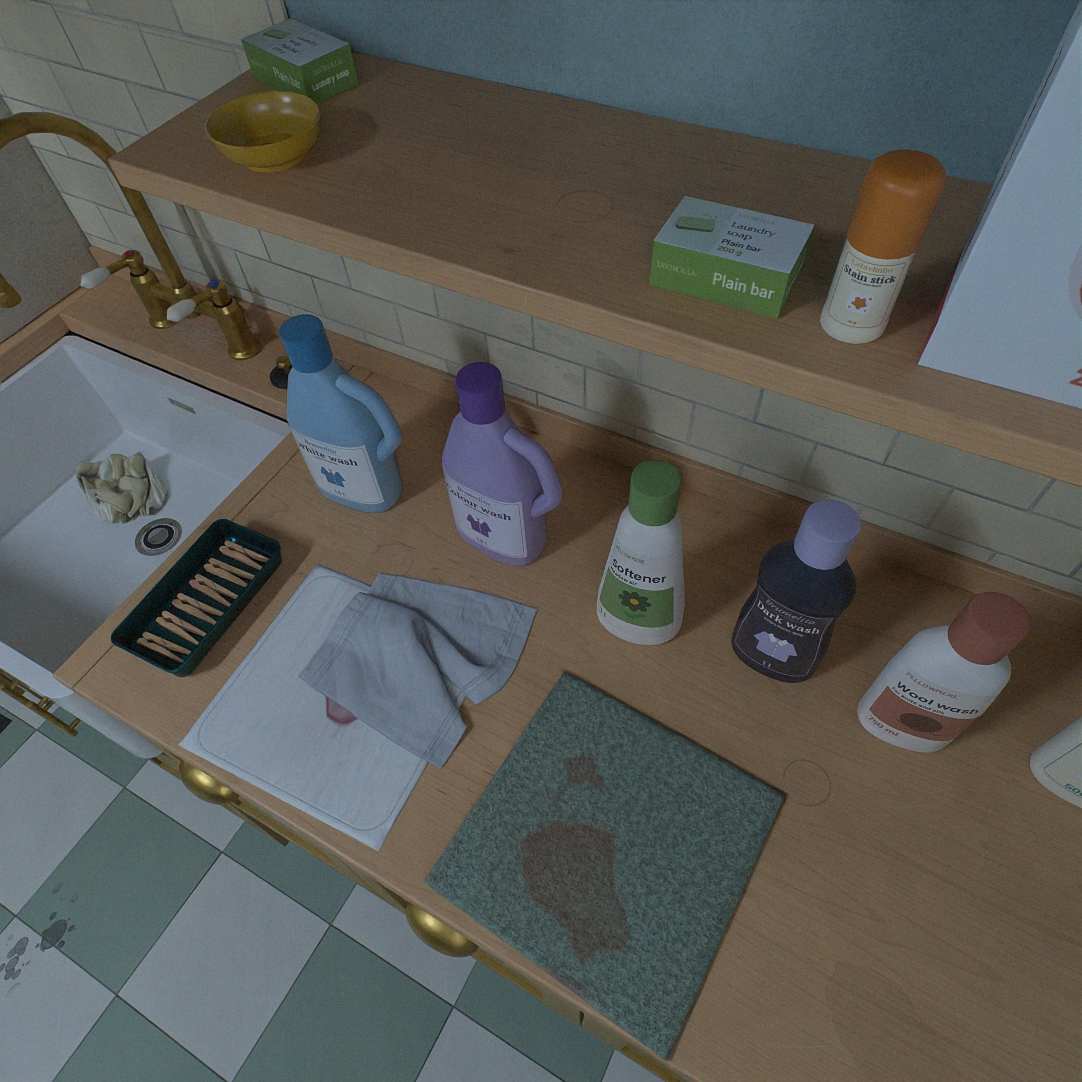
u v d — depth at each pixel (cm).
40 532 137.3
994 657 64.5
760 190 60.9
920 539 90.5
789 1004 68.5
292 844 165.9
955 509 84.7
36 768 178.9
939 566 91.2
